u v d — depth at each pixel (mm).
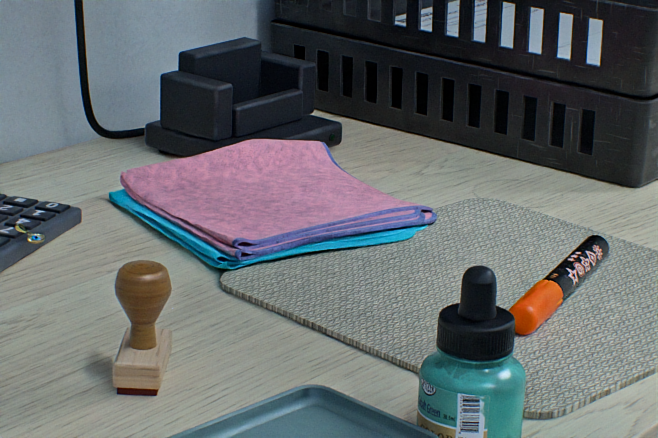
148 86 1306
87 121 1264
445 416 792
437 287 993
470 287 787
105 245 1050
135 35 1282
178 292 981
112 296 971
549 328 940
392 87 1428
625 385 877
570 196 1179
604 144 1202
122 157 1225
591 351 912
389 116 1318
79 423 816
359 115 1336
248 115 1206
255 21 1387
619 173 1201
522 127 1244
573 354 907
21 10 1188
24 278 993
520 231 1093
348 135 1301
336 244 1047
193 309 957
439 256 1043
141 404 838
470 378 787
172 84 1204
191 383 864
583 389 865
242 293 974
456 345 787
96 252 1038
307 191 1130
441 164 1238
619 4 1166
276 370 883
